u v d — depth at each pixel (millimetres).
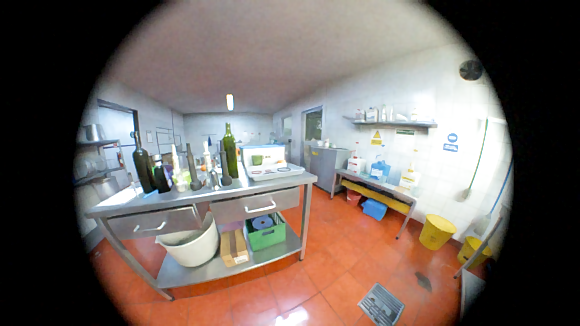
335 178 1965
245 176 639
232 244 701
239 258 666
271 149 875
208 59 1208
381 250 965
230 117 4864
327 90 2362
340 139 2361
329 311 524
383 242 1063
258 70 1800
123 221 226
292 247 869
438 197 936
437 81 676
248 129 5485
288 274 815
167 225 341
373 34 746
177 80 1478
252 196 514
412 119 1032
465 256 463
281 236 889
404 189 1099
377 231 1246
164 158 2073
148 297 345
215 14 521
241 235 795
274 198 574
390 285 607
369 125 1718
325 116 2597
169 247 453
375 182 1340
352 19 629
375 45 906
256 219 909
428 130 898
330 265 888
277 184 554
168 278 433
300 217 1605
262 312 516
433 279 506
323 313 515
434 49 528
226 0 407
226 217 475
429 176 1030
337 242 1150
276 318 488
